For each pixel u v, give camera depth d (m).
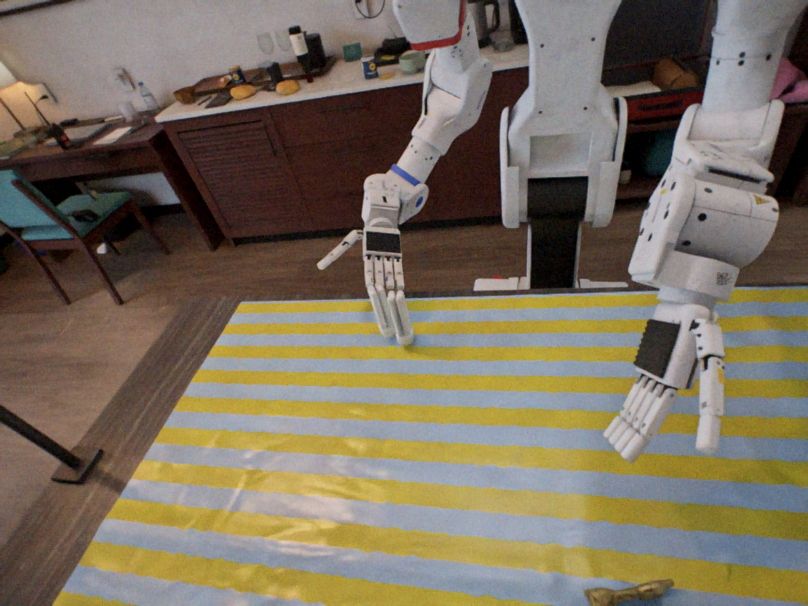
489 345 0.791
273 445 0.717
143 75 2.605
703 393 0.369
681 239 0.431
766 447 0.580
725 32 0.610
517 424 0.666
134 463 0.741
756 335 0.706
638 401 0.473
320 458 0.684
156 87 2.647
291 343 0.886
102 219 2.398
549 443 0.636
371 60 1.948
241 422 0.763
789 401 0.618
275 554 0.588
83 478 0.733
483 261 2.243
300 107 2.073
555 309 0.824
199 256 2.782
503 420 0.676
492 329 0.818
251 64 2.488
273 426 0.745
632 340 0.744
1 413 0.635
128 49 2.510
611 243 2.168
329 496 0.637
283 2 2.254
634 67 2.137
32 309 2.672
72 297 2.692
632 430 0.456
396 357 0.806
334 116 2.084
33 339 2.441
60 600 0.597
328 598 0.542
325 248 2.592
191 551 0.613
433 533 0.575
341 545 0.582
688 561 0.505
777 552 0.496
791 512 0.522
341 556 0.571
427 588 0.530
